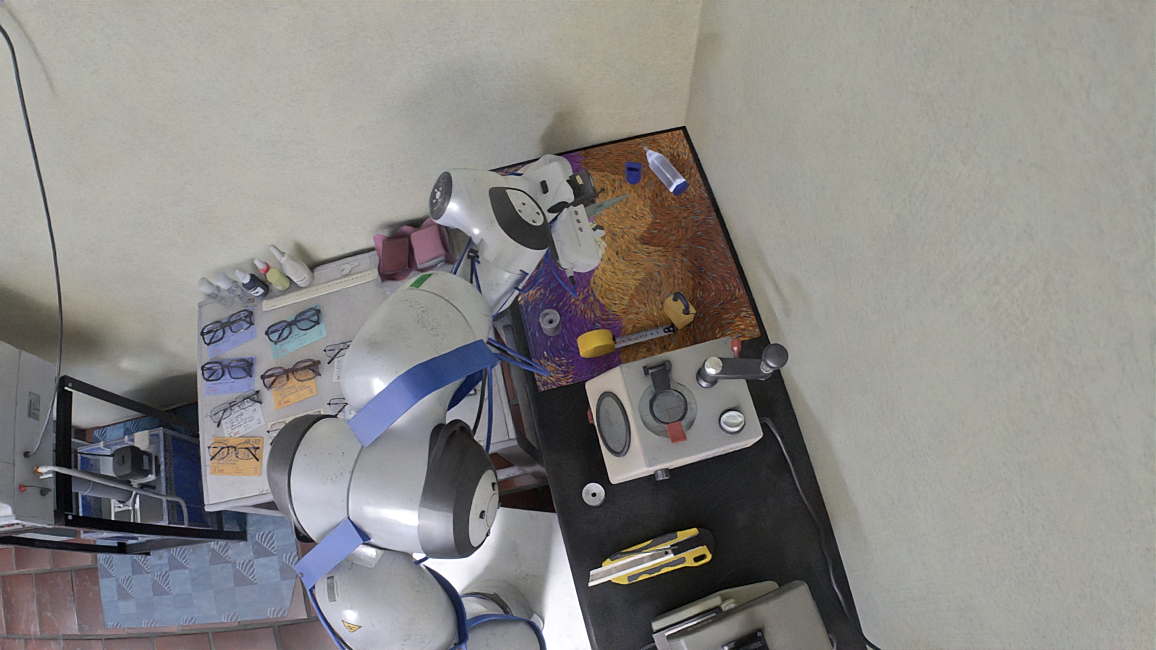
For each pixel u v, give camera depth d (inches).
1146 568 11.18
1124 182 10.62
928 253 19.79
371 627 17.92
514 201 30.37
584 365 40.14
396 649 19.27
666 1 34.47
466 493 18.20
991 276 16.58
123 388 63.29
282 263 46.12
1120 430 12.08
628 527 36.25
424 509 17.71
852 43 20.65
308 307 49.10
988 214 16.02
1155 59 8.69
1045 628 15.68
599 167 45.77
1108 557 12.71
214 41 27.59
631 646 33.57
